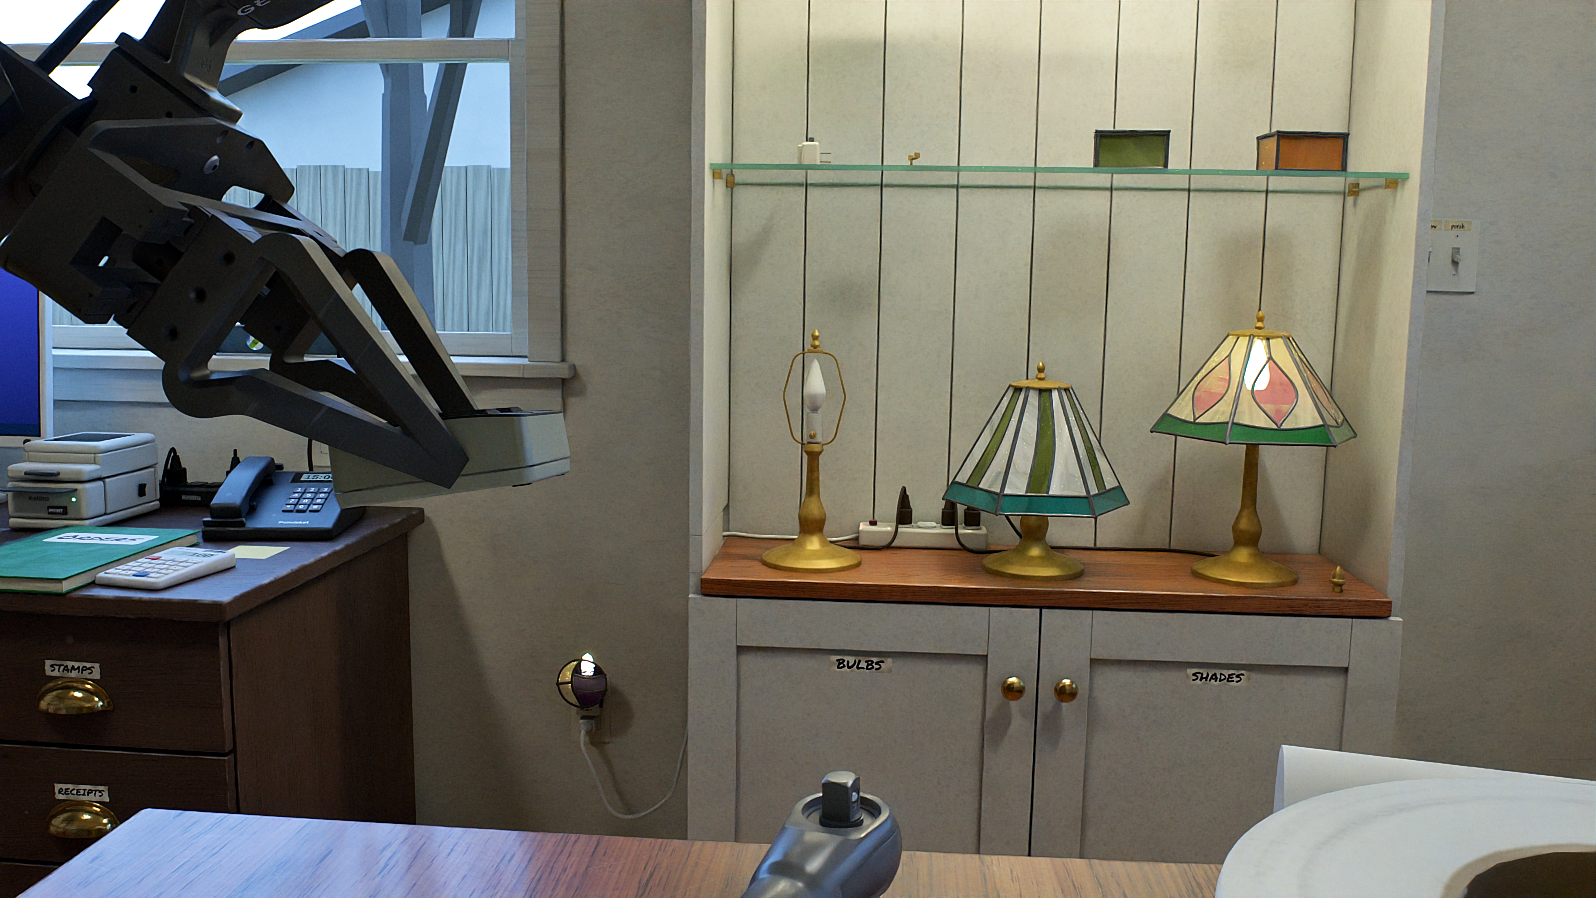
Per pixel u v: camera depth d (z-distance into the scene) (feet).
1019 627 5.589
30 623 4.868
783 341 6.457
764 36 6.264
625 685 6.859
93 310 0.936
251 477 6.011
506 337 7.011
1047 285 6.316
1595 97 6.074
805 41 6.251
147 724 4.885
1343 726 5.537
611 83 6.440
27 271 0.920
